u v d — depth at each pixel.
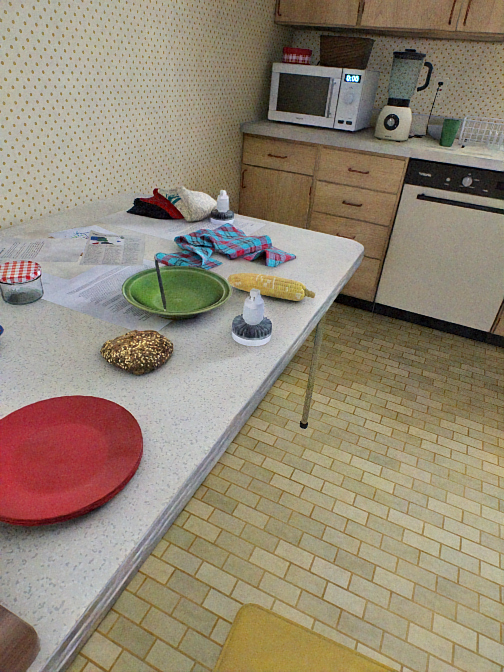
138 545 0.472
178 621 1.099
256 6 2.127
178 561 1.229
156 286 0.944
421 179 2.079
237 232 1.306
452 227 2.119
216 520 1.347
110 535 0.476
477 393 1.995
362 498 1.457
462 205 2.004
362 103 2.263
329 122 2.307
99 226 1.295
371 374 2.057
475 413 1.874
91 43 1.338
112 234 1.236
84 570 0.442
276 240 1.309
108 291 0.953
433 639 1.108
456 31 2.017
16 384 0.673
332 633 1.102
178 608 1.124
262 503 1.411
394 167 2.109
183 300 0.916
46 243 1.144
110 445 0.564
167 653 1.038
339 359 2.143
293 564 1.247
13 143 1.204
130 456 0.540
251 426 1.704
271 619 0.699
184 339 0.816
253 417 1.748
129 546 0.467
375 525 1.374
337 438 1.685
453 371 2.130
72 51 1.287
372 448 1.654
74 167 1.416
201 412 0.652
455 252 2.163
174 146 1.860
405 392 1.961
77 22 1.275
